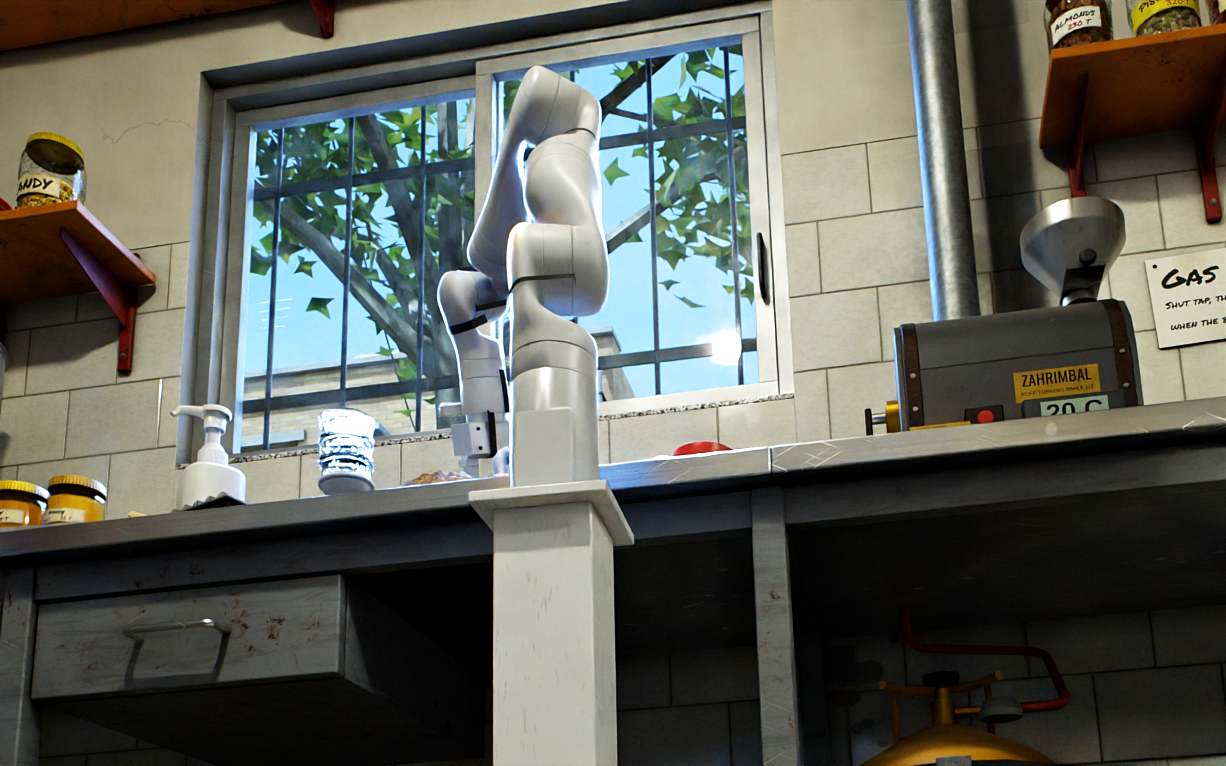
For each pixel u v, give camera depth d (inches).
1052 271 67.19
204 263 94.20
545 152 54.09
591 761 43.39
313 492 86.28
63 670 59.00
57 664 59.12
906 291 82.37
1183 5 75.28
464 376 69.88
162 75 96.41
